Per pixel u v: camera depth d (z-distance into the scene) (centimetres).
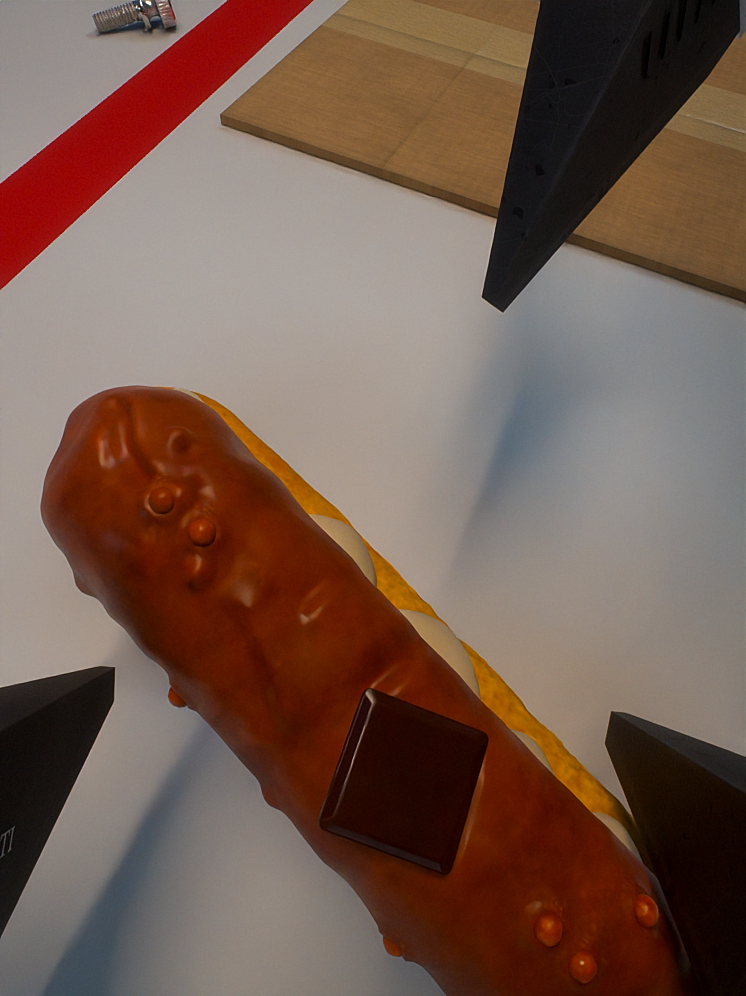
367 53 30.6
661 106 11.2
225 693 9.1
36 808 8.1
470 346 22.0
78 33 30.9
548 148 10.4
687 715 16.0
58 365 20.5
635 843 10.6
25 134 26.6
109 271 22.8
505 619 17.0
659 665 16.6
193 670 9.1
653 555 18.3
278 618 9.0
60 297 22.0
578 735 15.6
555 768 10.8
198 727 15.2
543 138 10.4
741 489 19.6
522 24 33.0
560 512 18.8
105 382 20.3
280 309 22.3
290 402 20.3
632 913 8.6
